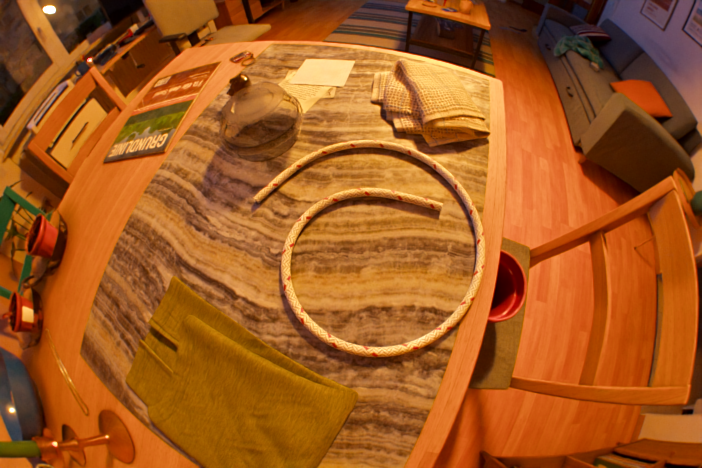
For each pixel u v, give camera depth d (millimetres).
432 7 1207
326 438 192
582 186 1160
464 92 335
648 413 520
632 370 700
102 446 166
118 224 311
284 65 432
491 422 754
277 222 297
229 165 335
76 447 100
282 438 189
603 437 580
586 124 1081
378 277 268
